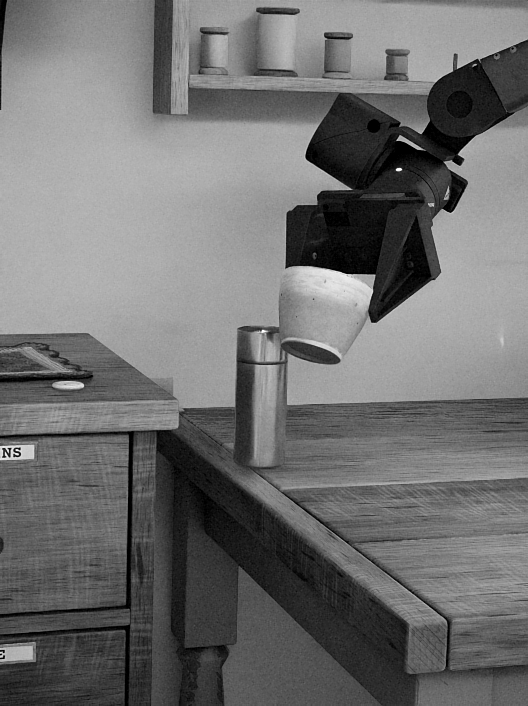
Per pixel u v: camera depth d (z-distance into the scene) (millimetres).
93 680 1353
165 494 1735
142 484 1341
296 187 1726
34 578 1324
